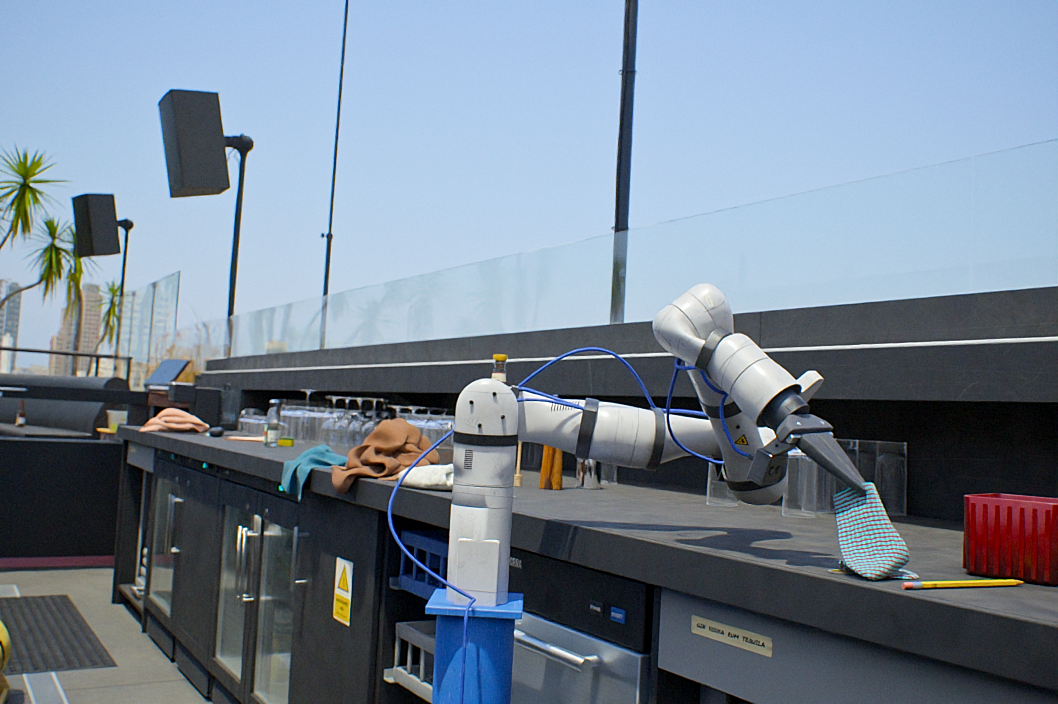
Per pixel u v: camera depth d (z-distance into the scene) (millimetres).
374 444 2321
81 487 5888
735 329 2295
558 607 1584
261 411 5297
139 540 4863
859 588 1026
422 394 3734
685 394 2203
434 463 2356
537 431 1470
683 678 1388
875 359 1770
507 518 1413
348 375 3935
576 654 1461
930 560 1252
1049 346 1493
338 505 2411
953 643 927
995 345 1571
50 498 5789
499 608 1369
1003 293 1724
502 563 1403
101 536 5941
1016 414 1797
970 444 1872
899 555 1069
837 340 2034
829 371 1859
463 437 1398
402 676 2128
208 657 3309
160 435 4016
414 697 2221
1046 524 1070
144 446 4526
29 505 5725
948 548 1399
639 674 1395
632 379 2371
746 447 1369
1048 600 973
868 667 1065
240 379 5258
